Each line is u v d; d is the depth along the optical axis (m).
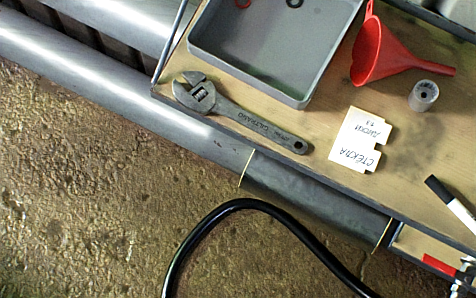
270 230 2.177
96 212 2.182
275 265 2.158
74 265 2.147
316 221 1.920
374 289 2.144
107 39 2.112
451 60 1.251
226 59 1.242
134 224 2.175
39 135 2.230
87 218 2.180
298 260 2.159
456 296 1.688
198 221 2.180
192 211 2.186
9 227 2.168
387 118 1.228
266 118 1.225
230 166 1.955
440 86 1.241
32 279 2.137
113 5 1.449
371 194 1.199
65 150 2.221
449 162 1.213
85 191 2.194
